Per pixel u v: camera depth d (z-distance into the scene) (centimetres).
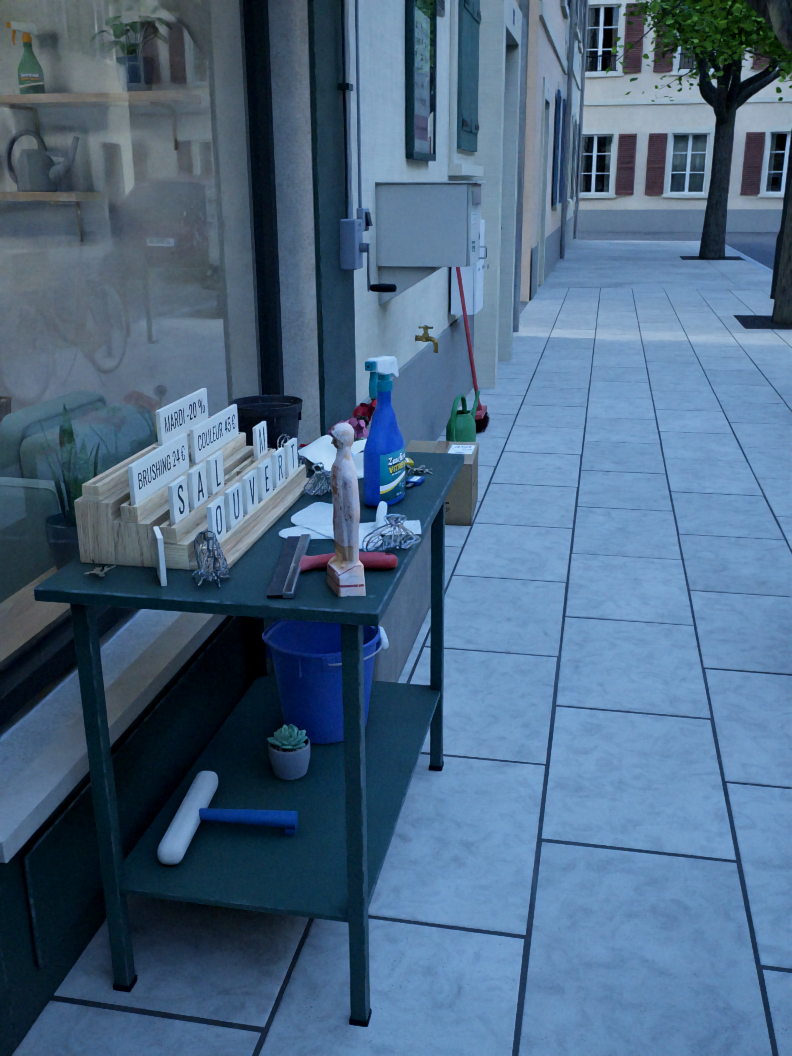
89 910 189.0
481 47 636.6
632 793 235.7
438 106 514.9
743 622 326.8
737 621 327.6
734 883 205.2
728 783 239.5
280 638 222.9
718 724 265.5
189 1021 172.4
